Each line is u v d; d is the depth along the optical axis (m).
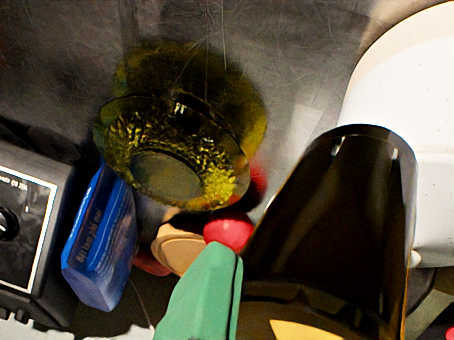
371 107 0.225
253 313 0.151
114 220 0.495
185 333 0.109
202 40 0.293
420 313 0.449
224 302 0.113
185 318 0.115
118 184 0.488
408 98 0.209
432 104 0.201
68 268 0.462
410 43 0.220
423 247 0.242
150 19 0.290
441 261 0.265
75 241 0.442
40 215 0.502
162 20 0.288
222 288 0.115
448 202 0.209
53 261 0.529
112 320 0.849
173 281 0.866
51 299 0.577
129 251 0.600
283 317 0.145
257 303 0.145
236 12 0.265
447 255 0.253
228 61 0.302
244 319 0.157
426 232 0.229
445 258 0.258
